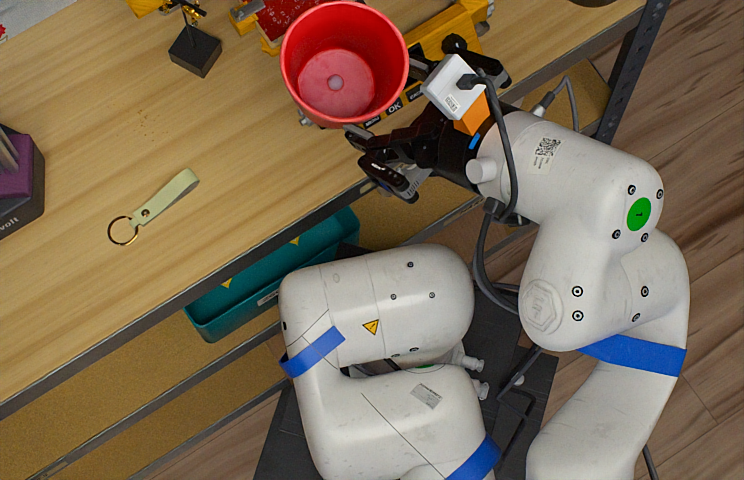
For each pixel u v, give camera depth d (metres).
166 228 1.417
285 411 1.545
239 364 1.998
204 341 1.701
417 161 1.164
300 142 1.444
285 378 1.993
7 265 1.407
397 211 1.748
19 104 1.457
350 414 1.263
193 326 1.706
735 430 2.099
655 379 1.138
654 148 2.229
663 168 2.220
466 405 1.279
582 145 1.057
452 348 1.393
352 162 1.437
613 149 1.052
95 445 1.696
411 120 1.450
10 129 1.383
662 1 1.499
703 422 2.103
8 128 1.383
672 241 1.112
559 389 2.118
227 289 1.716
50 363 1.378
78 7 1.489
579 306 1.043
